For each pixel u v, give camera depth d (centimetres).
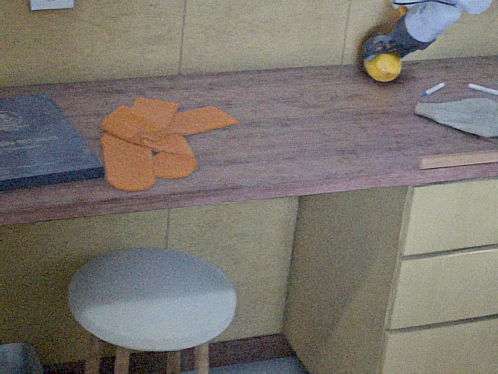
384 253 262.4
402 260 256.4
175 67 272.8
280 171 240.1
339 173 241.6
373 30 285.6
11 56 258.7
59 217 223.3
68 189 227.0
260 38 276.7
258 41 276.8
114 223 285.3
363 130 258.4
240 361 315.1
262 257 303.7
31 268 283.1
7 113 245.5
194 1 267.3
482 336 273.6
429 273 260.0
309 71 281.2
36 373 271.0
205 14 269.5
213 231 295.4
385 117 264.6
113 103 258.6
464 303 267.2
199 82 271.0
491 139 259.8
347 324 281.4
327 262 288.1
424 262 258.2
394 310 261.3
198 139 248.3
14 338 290.0
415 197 249.7
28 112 246.6
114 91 263.4
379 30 286.1
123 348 252.4
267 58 279.5
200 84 270.2
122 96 261.7
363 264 271.7
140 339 245.7
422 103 267.2
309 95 270.4
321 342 294.9
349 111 265.5
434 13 255.7
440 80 283.7
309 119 260.4
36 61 261.1
